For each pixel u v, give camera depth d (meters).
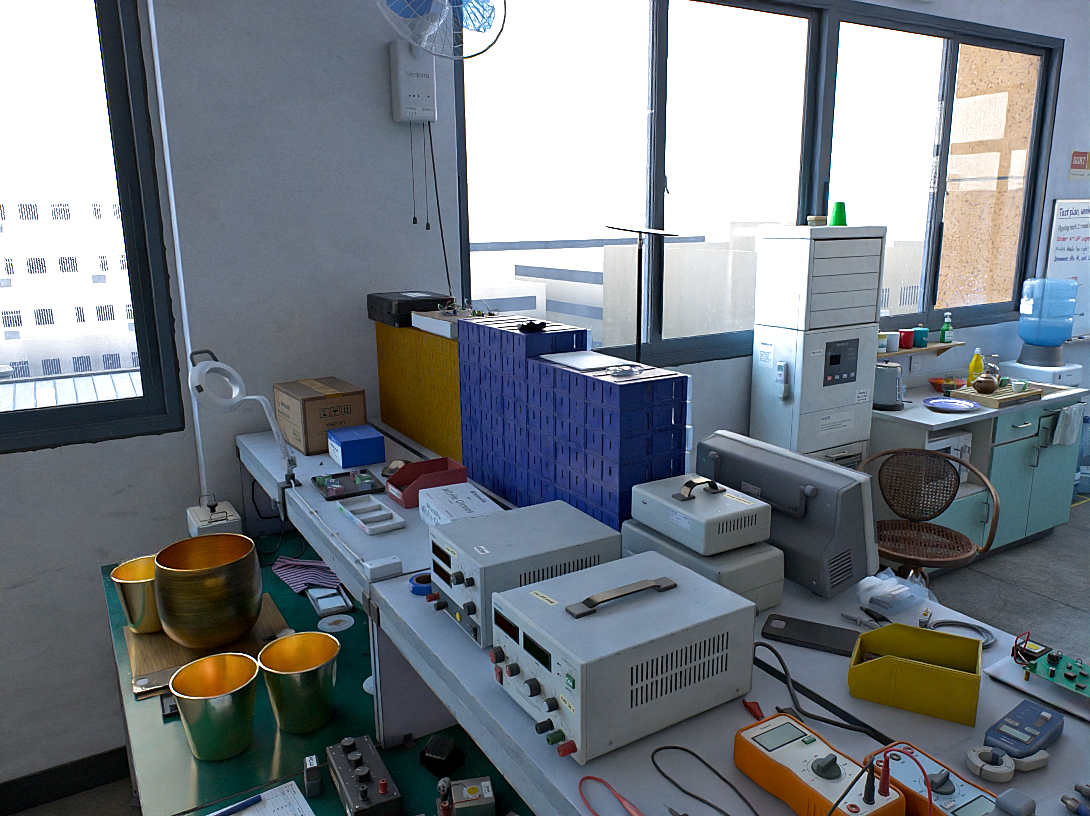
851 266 3.586
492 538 1.330
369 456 2.217
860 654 1.218
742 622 1.089
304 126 2.499
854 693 1.134
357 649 1.927
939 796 0.889
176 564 2.002
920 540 3.569
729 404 3.813
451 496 1.765
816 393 3.618
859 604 1.406
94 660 2.580
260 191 2.469
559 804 0.954
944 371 4.626
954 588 3.971
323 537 1.751
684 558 1.378
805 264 3.455
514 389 1.839
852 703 1.123
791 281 3.532
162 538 2.616
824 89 3.751
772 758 0.934
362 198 2.633
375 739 1.594
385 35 2.573
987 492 4.064
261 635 1.993
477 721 1.140
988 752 0.991
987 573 4.131
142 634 2.005
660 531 1.436
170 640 1.975
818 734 0.973
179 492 2.617
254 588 1.926
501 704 1.122
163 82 2.283
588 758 0.986
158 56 2.267
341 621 2.058
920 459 3.779
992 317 4.795
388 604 1.420
